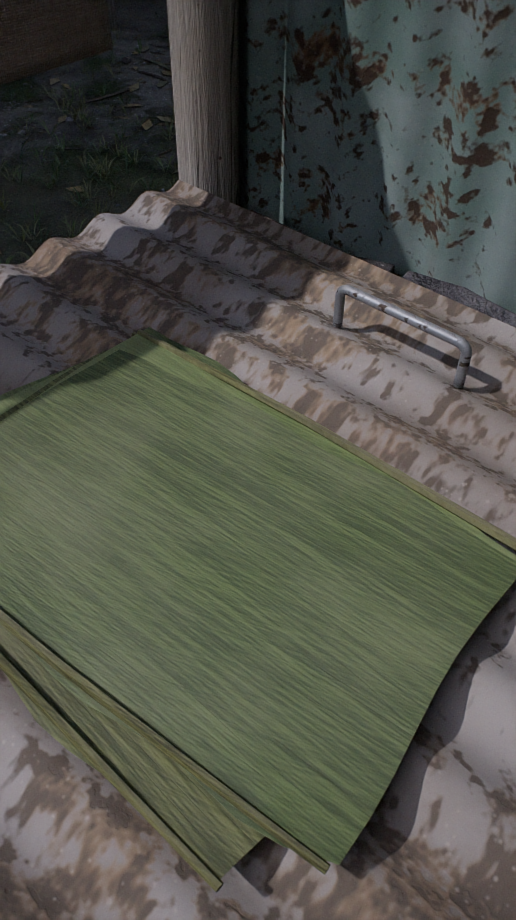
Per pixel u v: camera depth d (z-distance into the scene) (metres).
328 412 0.711
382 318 0.815
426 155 0.869
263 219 0.964
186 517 0.586
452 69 0.793
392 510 0.593
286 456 0.633
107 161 2.072
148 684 0.488
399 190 0.910
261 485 0.610
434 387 0.729
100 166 1.980
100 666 0.496
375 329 0.812
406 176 0.895
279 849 0.450
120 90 2.422
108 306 0.843
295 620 0.523
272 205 1.090
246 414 0.667
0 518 0.583
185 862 0.444
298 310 0.818
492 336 0.806
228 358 0.768
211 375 0.712
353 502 0.599
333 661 0.501
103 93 2.368
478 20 0.739
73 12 0.780
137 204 0.991
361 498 0.602
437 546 0.568
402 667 0.498
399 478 0.618
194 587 0.541
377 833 0.460
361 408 0.708
